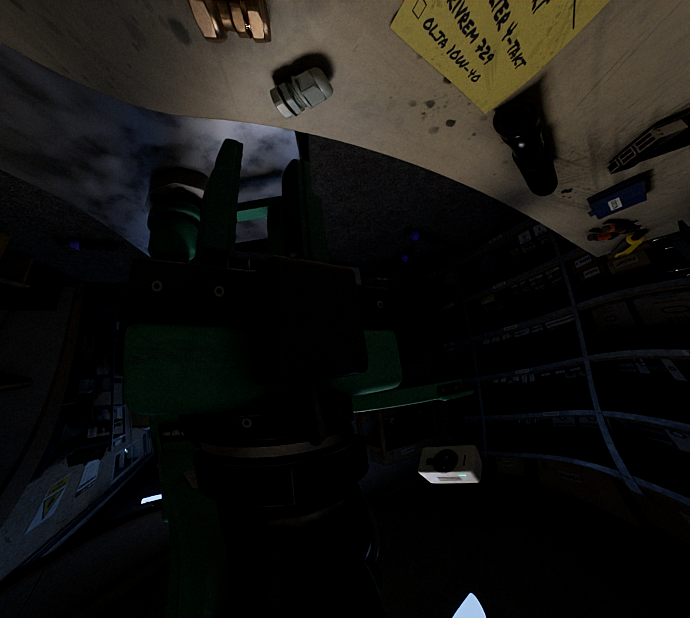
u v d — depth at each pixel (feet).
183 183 1.583
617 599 3.921
